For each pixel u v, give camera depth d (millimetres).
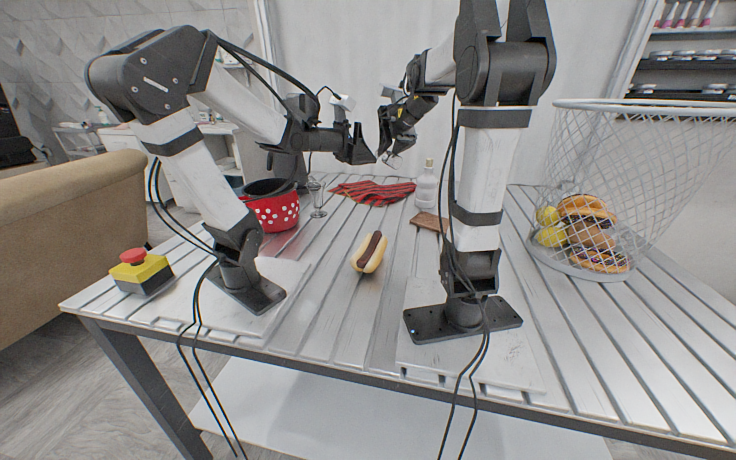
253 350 444
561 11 850
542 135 1022
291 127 516
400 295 537
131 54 283
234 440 992
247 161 2359
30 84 2956
